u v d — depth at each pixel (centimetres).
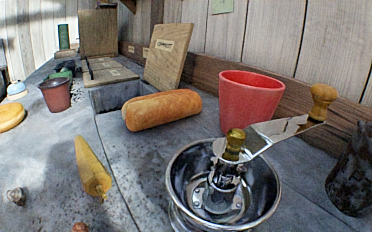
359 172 10.1
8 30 91.6
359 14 14.6
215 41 42.8
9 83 104.3
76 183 14.5
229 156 9.7
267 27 29.7
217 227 7.6
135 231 11.2
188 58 48.2
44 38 122.2
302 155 21.3
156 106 24.0
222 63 37.8
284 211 13.1
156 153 21.0
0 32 86.0
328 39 20.5
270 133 10.4
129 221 12.0
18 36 101.8
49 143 19.5
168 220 12.6
